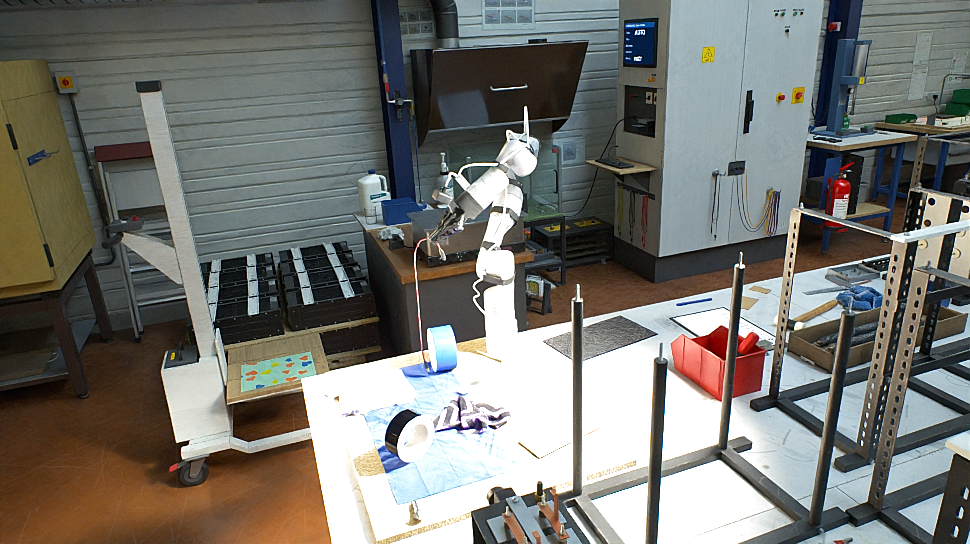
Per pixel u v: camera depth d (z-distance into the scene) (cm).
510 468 147.1
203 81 416.5
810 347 187.1
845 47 501.8
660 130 435.8
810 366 187.1
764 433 157.9
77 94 394.7
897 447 147.1
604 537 125.7
